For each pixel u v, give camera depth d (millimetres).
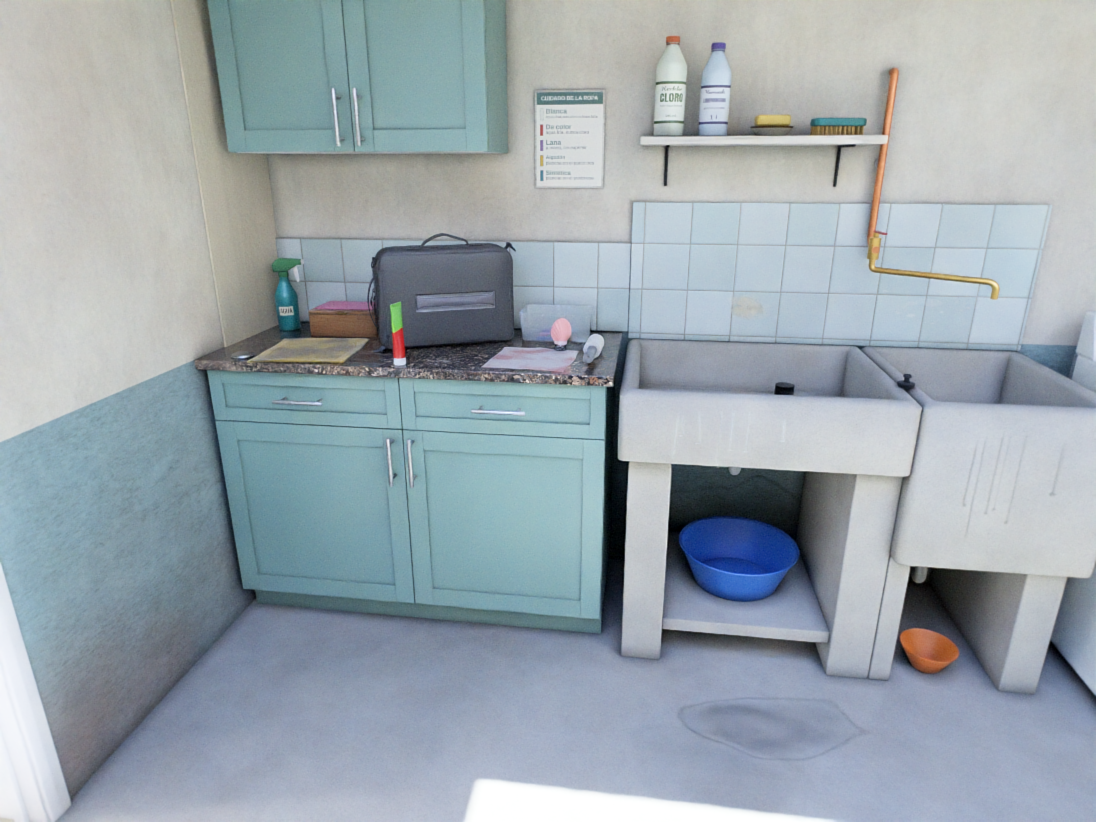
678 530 2654
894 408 1771
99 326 1723
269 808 1677
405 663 2163
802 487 2529
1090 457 1742
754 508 2581
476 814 1661
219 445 2195
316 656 2194
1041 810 1670
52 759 1625
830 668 2098
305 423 2127
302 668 2142
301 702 2007
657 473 1974
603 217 2322
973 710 1976
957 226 2168
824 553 2185
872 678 2089
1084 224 2129
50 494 1603
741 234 2265
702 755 1826
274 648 2231
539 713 1966
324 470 2180
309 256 2499
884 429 1792
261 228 2405
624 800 1697
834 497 2102
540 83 2217
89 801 1696
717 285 2328
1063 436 1735
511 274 2229
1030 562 1852
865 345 2323
